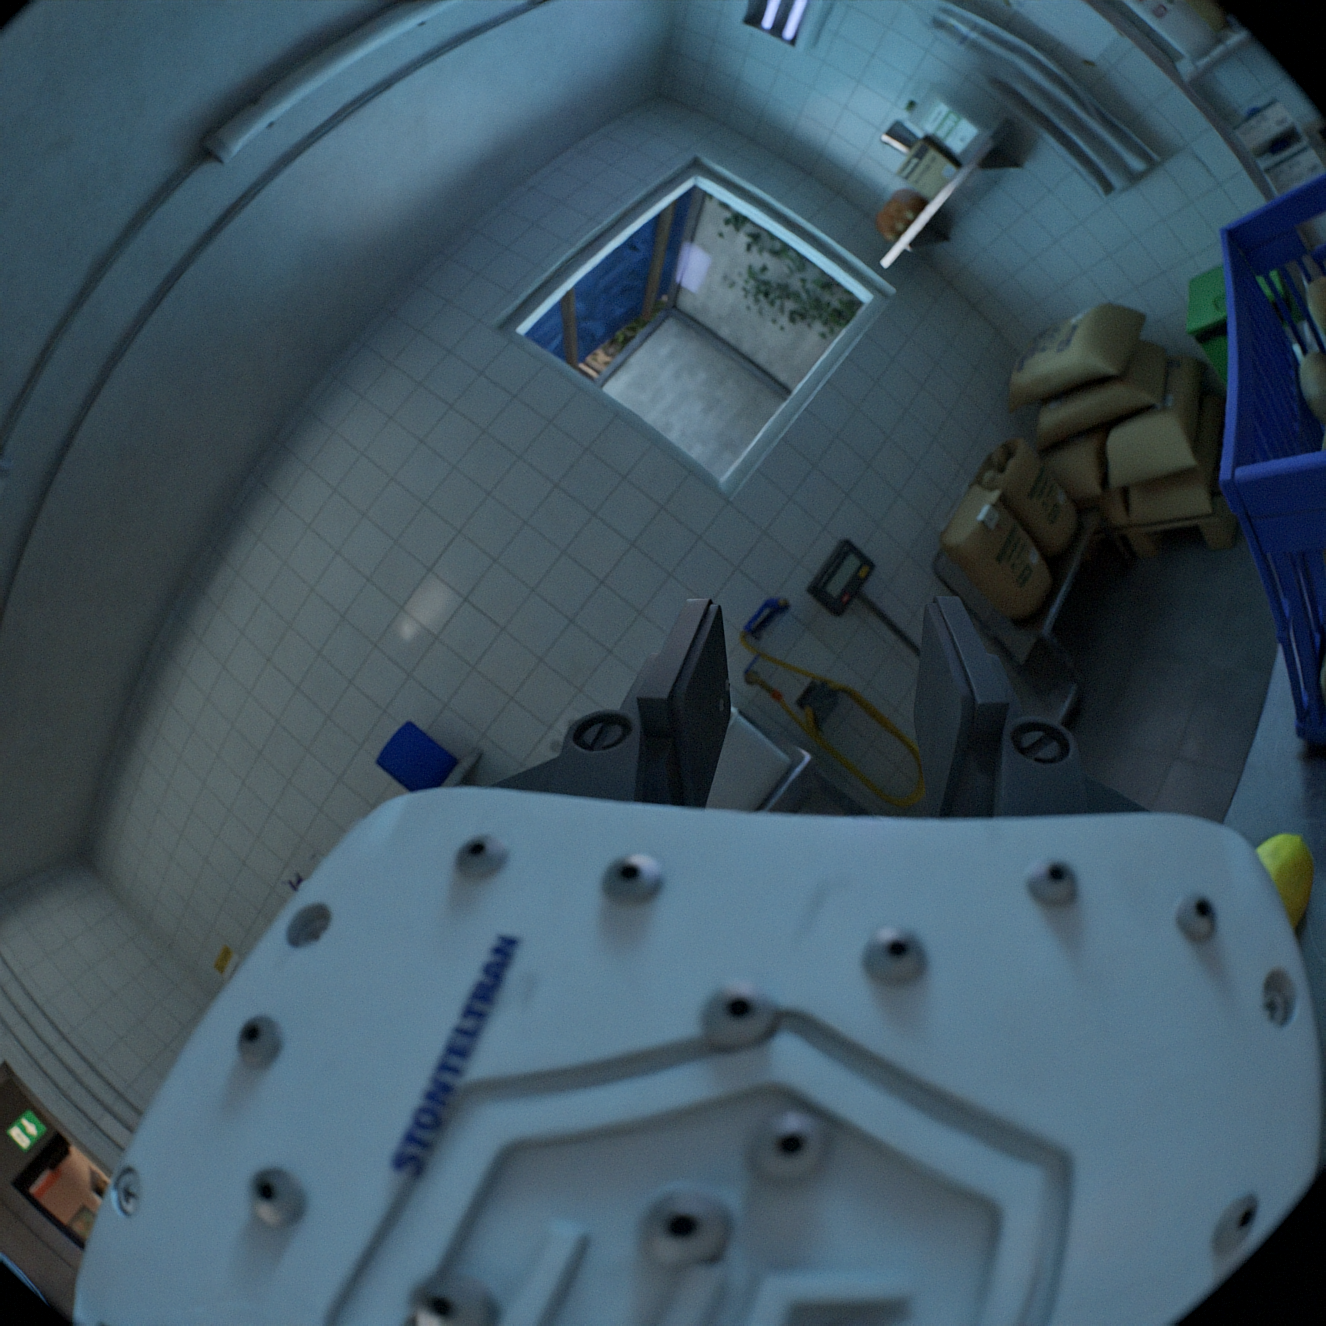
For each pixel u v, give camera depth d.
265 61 0.455
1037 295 1.383
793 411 1.718
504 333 1.650
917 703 0.107
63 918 1.190
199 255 0.760
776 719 1.692
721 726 0.116
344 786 1.618
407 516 1.599
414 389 1.582
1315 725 0.155
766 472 1.660
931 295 1.673
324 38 0.502
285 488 1.567
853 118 1.224
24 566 0.787
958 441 1.699
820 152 1.480
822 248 1.700
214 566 1.559
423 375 1.582
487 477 1.610
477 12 0.690
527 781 0.083
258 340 1.171
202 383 1.087
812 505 1.673
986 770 0.065
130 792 1.558
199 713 1.574
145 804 1.565
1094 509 1.372
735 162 1.605
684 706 0.086
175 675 1.561
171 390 0.996
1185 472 0.990
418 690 1.622
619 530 1.640
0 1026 0.549
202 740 1.578
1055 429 1.405
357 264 1.282
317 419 1.564
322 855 1.621
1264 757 0.214
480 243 1.569
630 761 0.075
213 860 1.593
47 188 0.279
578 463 1.625
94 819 1.545
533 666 1.641
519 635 1.635
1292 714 0.196
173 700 1.564
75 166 0.301
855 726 1.710
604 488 1.633
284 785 1.604
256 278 0.992
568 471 1.624
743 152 1.605
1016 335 1.638
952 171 1.036
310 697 1.601
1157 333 1.039
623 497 1.637
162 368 0.917
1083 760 1.219
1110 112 0.501
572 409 1.617
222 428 1.285
